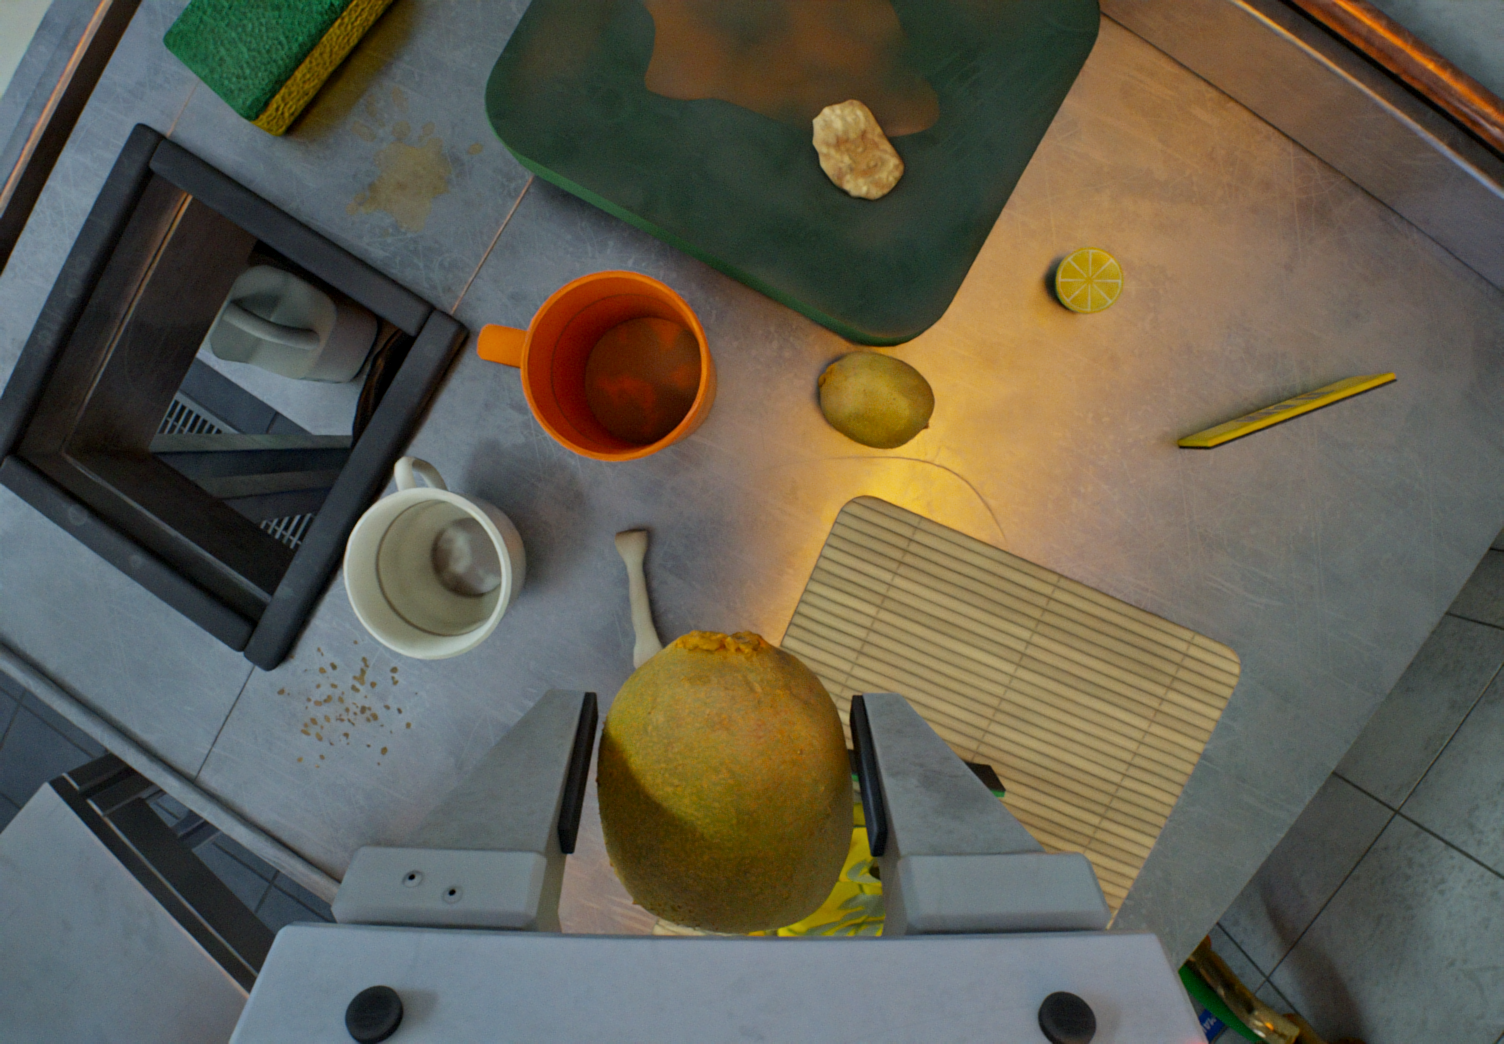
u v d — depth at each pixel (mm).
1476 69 315
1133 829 431
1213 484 416
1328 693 422
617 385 425
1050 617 423
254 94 391
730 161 384
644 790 135
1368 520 413
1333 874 726
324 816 462
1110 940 94
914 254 379
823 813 136
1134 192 405
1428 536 411
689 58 381
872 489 426
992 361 417
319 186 429
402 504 382
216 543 505
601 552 438
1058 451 419
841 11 375
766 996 89
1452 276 399
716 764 131
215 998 499
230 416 1351
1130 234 407
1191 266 407
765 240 381
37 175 450
